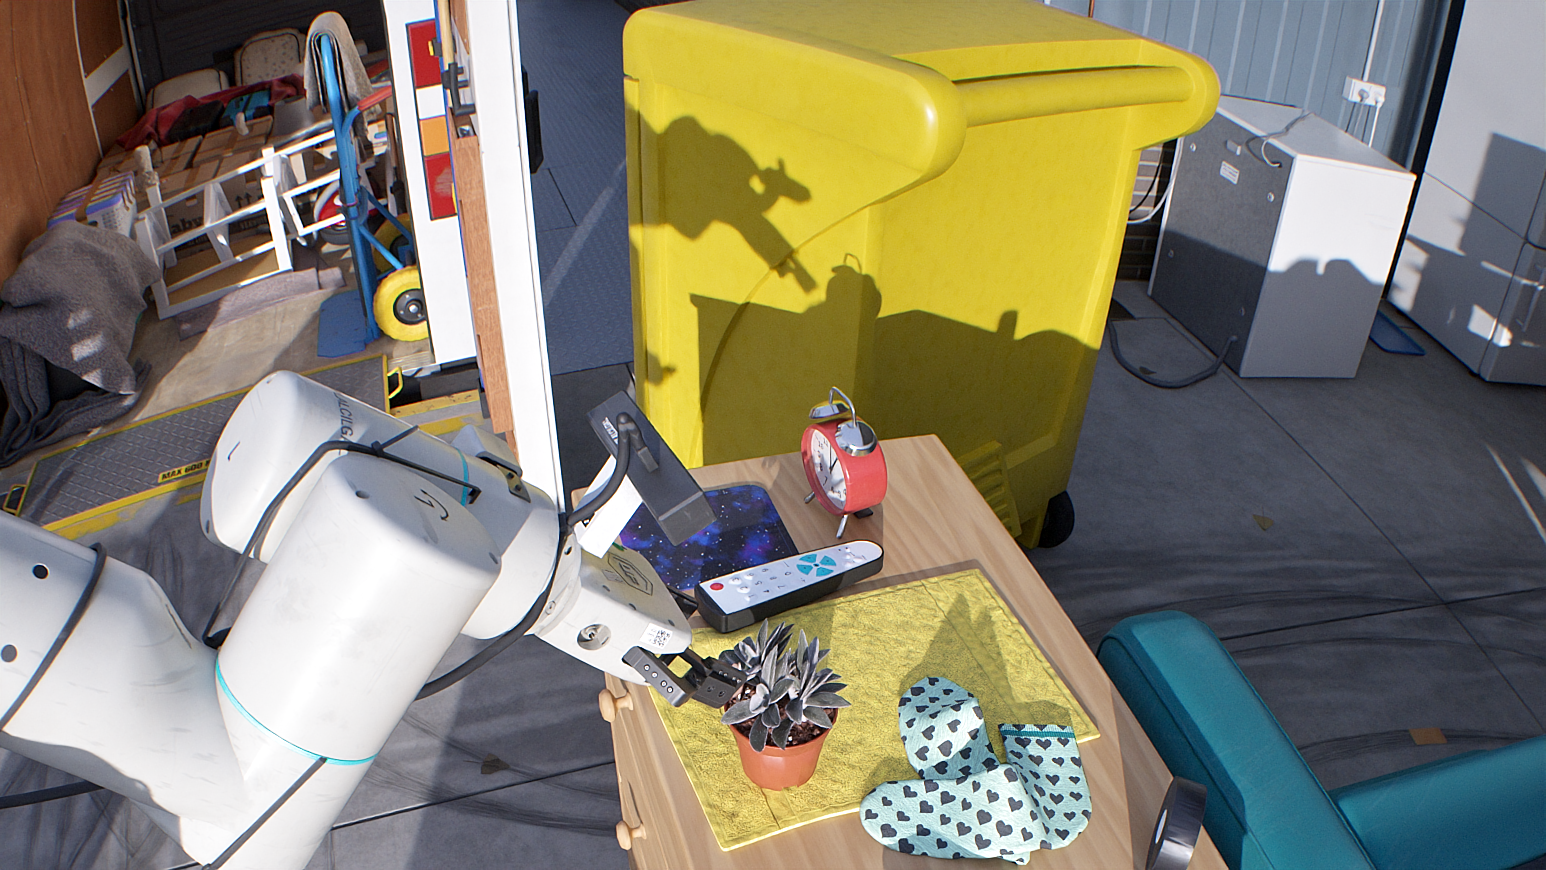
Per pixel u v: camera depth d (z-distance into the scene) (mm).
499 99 1697
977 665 1016
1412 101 3057
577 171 4193
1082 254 1876
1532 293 3048
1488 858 976
